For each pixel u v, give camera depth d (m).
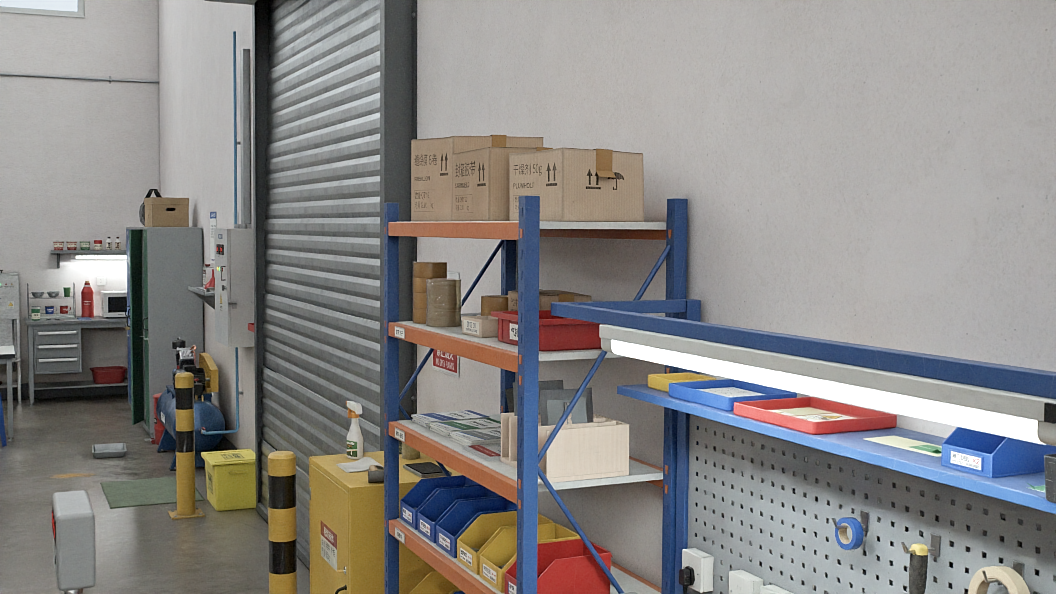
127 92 12.280
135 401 10.061
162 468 8.642
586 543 2.855
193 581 5.910
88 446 9.469
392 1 4.775
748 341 1.999
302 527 6.342
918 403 1.614
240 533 6.841
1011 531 1.943
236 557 6.346
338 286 5.713
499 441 3.319
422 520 3.539
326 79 5.952
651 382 2.712
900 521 2.186
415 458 4.598
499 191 3.087
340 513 4.219
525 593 2.775
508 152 3.089
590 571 2.904
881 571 2.235
